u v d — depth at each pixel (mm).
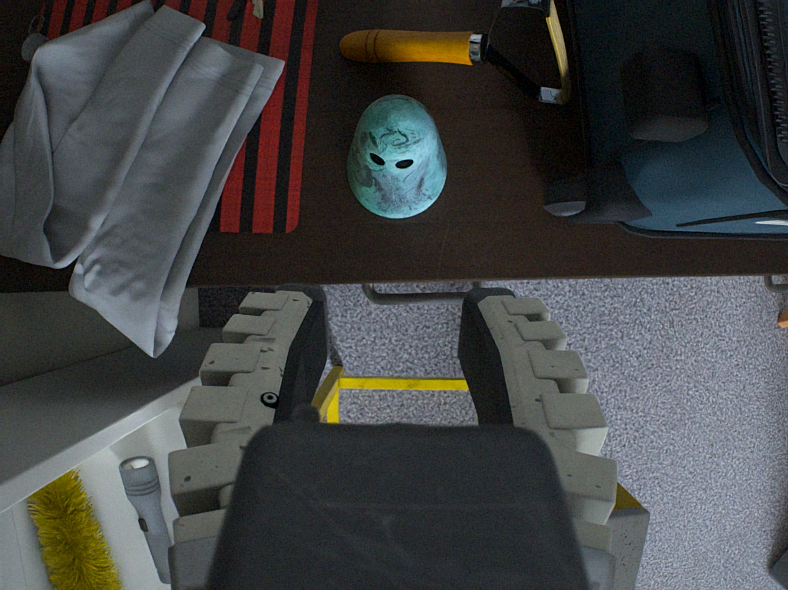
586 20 303
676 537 1124
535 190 367
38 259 346
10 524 230
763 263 366
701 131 186
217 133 349
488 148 366
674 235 323
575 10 318
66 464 292
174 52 341
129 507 521
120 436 374
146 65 347
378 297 441
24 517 457
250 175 367
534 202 367
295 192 367
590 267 368
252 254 370
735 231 304
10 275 373
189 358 686
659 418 1114
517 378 95
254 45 363
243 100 349
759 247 366
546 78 364
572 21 319
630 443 1116
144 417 421
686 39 189
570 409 85
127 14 351
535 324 110
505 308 117
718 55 161
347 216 369
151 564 523
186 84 351
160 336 414
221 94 355
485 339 109
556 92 358
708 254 367
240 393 88
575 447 79
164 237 356
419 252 369
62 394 442
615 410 1114
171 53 341
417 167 268
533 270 368
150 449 518
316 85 366
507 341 106
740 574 1127
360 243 369
